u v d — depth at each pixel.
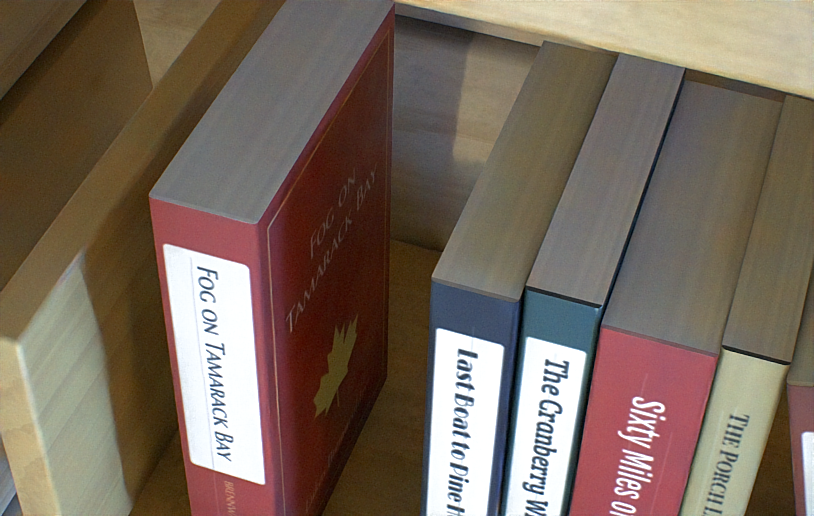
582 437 0.399
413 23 0.601
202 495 0.485
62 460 0.465
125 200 0.464
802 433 0.368
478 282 0.375
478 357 0.388
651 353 0.369
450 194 0.621
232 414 0.449
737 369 0.366
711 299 0.376
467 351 0.388
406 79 0.604
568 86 0.432
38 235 0.572
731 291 0.379
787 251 0.388
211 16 0.529
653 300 0.376
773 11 0.256
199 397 0.449
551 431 0.403
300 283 0.441
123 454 0.514
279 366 0.441
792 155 0.416
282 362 0.443
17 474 0.465
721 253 0.388
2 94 0.546
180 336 0.432
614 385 0.381
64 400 0.456
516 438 0.410
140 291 0.493
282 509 0.484
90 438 0.483
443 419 0.409
